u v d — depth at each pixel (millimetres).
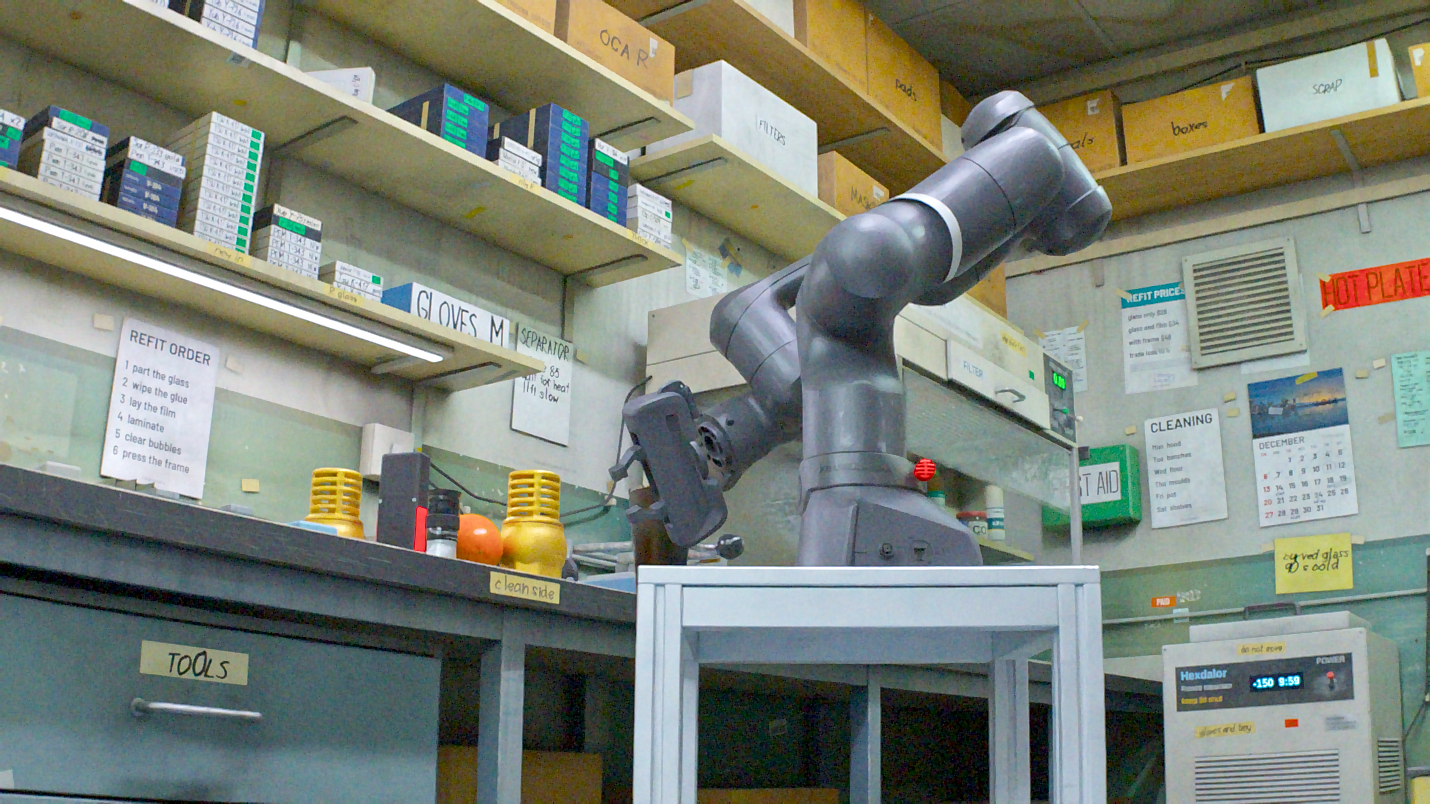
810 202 2974
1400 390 3178
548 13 2359
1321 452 3273
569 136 2386
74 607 1122
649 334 2718
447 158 2136
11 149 1520
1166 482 3512
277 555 1231
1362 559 3155
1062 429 2950
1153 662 3422
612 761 2539
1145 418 3593
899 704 3347
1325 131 3166
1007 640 1468
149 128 1912
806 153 3015
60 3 1647
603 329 2711
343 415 2148
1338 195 3364
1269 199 3500
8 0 1629
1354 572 3160
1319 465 3269
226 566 1217
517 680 1497
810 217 3053
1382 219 3295
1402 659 3039
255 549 1212
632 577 1993
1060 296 3827
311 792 1297
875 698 2114
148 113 1913
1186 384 3540
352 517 1593
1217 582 3372
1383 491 3158
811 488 1406
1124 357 3667
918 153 3391
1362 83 3134
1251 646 2796
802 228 3115
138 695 1159
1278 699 2734
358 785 1346
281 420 2046
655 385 2679
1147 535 3517
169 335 1895
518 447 2466
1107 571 3563
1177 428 3526
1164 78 3764
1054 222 1595
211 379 1945
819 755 3036
